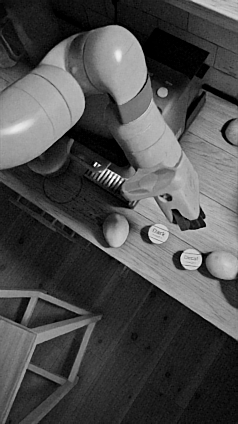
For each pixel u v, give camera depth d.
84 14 0.948
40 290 1.627
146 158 0.482
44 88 0.337
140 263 0.817
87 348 1.628
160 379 1.556
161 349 1.585
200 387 1.527
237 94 0.862
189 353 1.565
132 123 0.439
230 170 0.841
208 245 0.806
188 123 0.836
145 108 0.434
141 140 0.460
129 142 0.464
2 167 0.335
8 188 1.875
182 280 0.795
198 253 0.776
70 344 1.642
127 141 0.464
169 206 0.538
